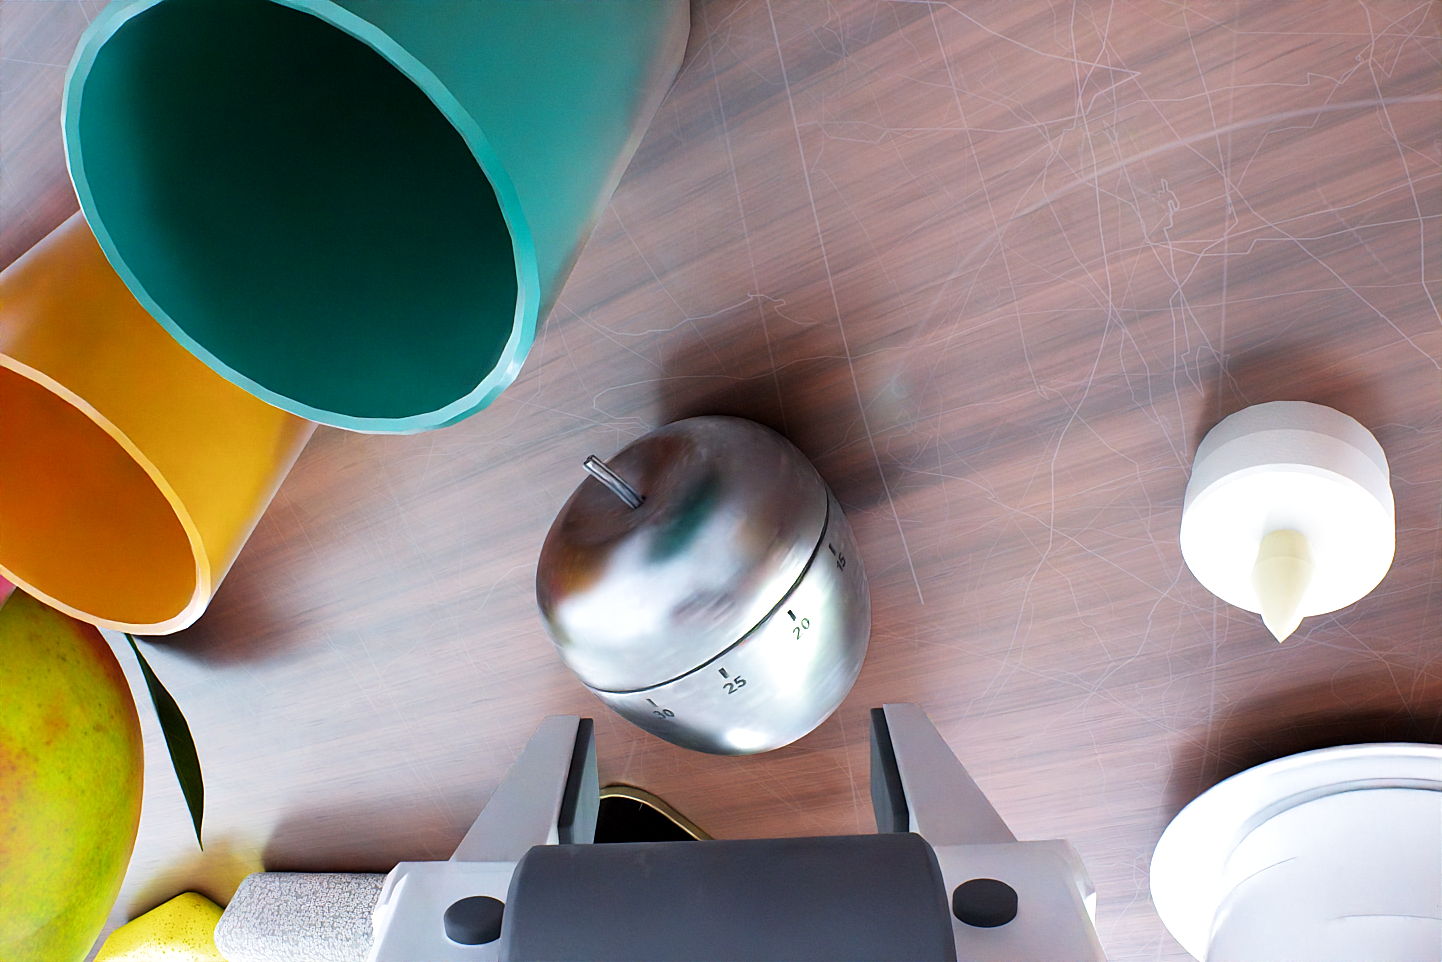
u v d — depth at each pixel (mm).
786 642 255
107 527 394
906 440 280
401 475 335
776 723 265
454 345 300
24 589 370
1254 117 212
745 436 265
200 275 273
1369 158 210
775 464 260
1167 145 220
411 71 255
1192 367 247
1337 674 286
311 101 267
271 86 267
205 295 277
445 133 263
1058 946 125
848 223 249
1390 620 272
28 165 303
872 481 290
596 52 241
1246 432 244
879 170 240
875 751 204
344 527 357
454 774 425
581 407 301
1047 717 323
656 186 257
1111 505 275
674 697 256
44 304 334
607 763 394
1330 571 244
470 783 426
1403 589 265
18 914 341
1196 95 213
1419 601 266
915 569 303
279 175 282
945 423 274
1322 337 235
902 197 242
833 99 234
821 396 279
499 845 170
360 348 310
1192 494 247
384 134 267
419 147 267
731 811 391
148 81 276
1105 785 334
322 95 265
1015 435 270
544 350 293
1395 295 225
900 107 231
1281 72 206
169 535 386
